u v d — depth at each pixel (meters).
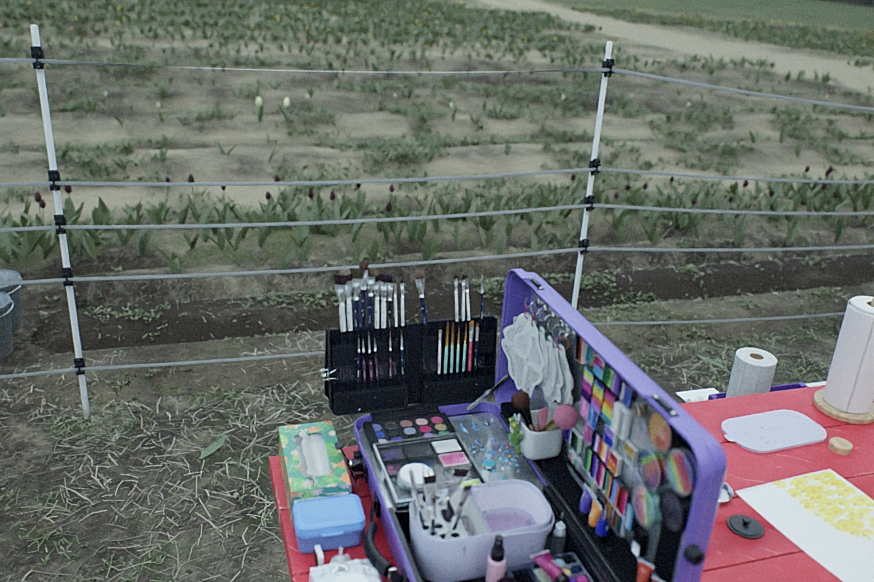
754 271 4.854
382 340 1.696
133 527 2.573
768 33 27.402
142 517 2.619
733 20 33.644
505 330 1.729
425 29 17.109
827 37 28.826
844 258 5.174
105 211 4.975
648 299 4.529
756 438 1.901
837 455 1.867
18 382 3.335
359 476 1.625
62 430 3.038
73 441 2.983
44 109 2.651
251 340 3.636
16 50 10.621
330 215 5.144
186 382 3.366
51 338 3.641
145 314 3.817
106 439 3.007
